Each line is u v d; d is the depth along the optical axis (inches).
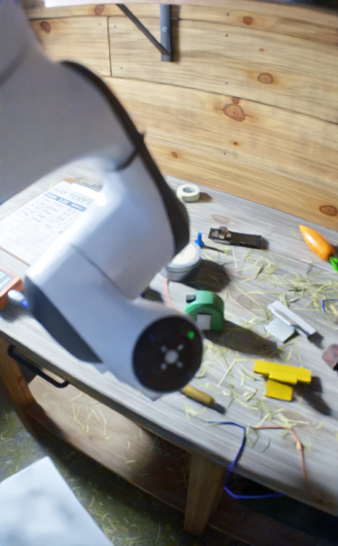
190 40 34.91
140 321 13.72
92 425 52.17
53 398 55.05
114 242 14.63
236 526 41.90
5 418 61.21
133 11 35.53
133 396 26.56
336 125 32.96
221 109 38.25
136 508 51.29
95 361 15.10
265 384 26.83
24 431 59.71
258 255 36.12
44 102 7.54
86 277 14.25
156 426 25.55
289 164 38.04
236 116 37.88
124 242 14.71
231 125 38.82
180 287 33.53
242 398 26.23
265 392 26.29
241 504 43.91
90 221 15.01
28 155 7.90
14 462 55.79
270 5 20.95
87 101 9.03
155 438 50.77
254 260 35.66
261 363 27.65
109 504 51.68
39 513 20.43
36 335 30.23
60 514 20.48
